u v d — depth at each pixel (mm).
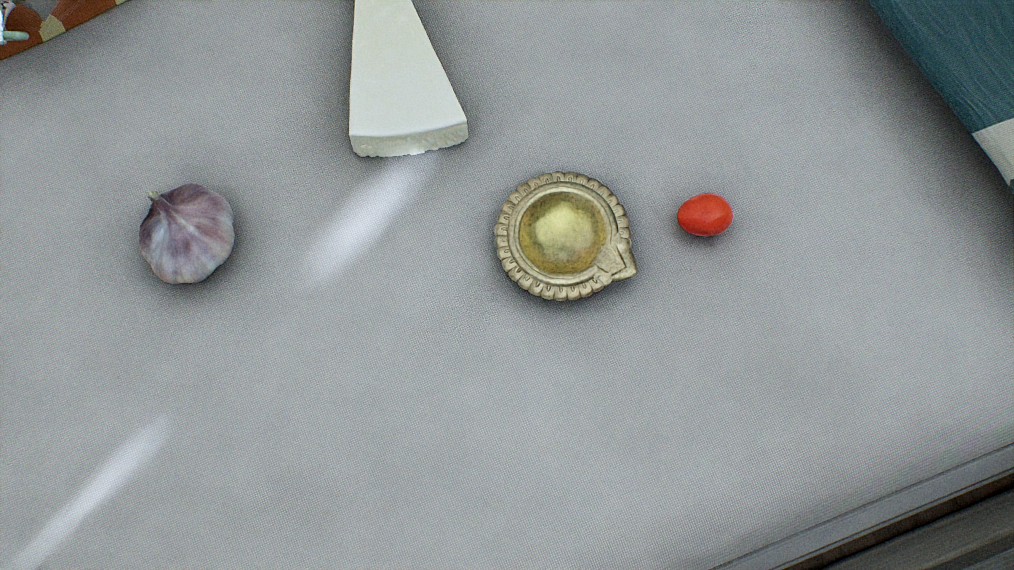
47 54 1016
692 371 935
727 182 972
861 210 962
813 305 945
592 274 936
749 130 982
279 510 918
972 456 948
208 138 994
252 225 974
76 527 919
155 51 1014
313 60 1008
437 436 928
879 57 994
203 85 1005
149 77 1009
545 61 1002
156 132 996
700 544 918
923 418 925
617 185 974
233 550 912
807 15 1005
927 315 940
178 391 942
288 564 908
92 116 1001
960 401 927
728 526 918
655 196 971
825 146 977
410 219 972
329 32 1014
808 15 1005
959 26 978
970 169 968
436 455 925
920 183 966
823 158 974
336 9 1019
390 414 933
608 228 944
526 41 1007
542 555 906
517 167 980
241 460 928
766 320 943
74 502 924
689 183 972
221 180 984
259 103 1000
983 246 952
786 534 939
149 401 941
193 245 931
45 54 1016
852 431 922
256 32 1016
